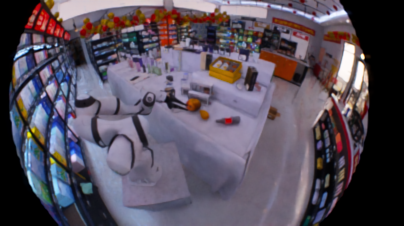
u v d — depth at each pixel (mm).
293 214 579
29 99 369
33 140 313
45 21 536
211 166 836
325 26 3178
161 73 1735
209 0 6824
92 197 673
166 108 1089
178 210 892
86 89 3022
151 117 1227
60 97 1332
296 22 5058
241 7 7283
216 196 1009
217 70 1151
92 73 4269
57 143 684
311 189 732
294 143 1435
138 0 4037
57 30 1404
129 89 1463
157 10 3523
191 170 1241
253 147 705
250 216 760
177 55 1782
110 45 3243
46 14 446
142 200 453
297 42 3855
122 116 2050
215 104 1134
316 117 1848
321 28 3715
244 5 6902
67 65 2651
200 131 864
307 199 646
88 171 1008
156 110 1101
